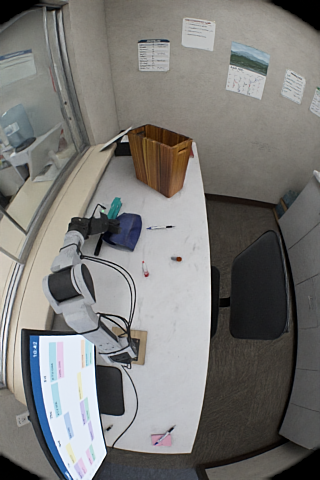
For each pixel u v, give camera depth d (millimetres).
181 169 759
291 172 1257
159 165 726
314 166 1073
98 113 770
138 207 853
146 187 931
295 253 1234
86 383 298
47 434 79
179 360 493
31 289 424
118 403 388
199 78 737
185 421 344
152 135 785
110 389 420
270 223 1683
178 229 778
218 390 877
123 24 342
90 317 270
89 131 762
